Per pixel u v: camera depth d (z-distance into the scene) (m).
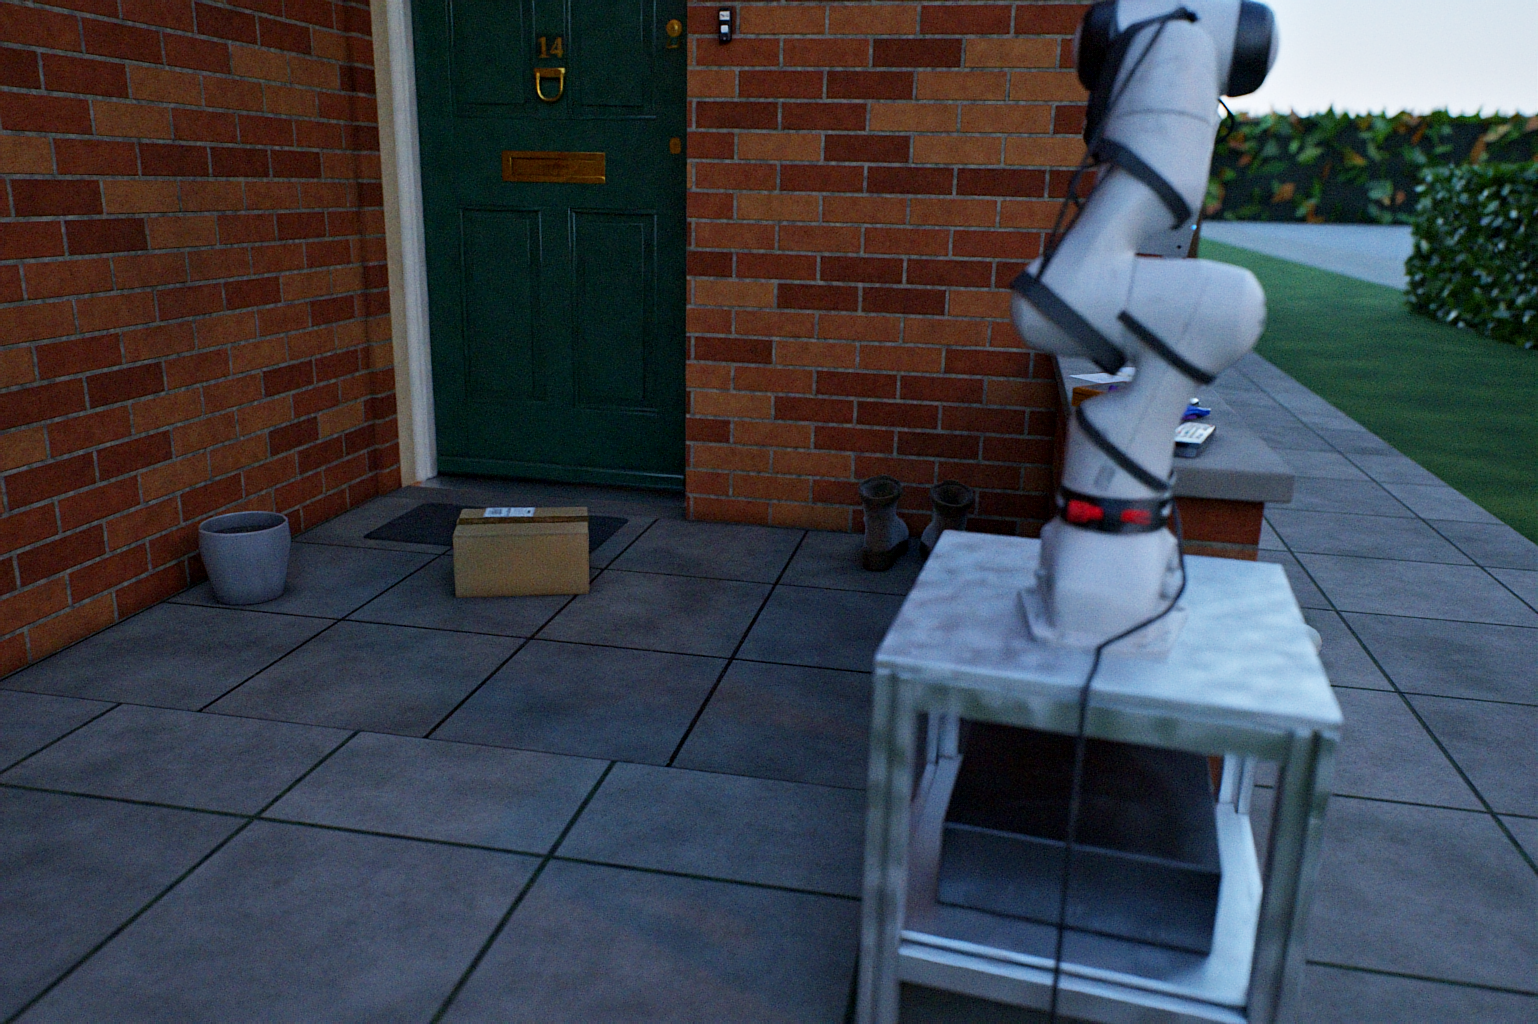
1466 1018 1.384
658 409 3.484
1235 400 5.399
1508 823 1.815
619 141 3.301
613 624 2.519
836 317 3.074
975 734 1.504
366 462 3.390
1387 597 2.812
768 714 2.113
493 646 2.386
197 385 2.654
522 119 3.339
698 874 1.624
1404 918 1.570
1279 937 1.135
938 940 1.259
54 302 2.241
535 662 2.314
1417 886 1.643
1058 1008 1.217
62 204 2.243
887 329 3.056
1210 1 1.280
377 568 2.837
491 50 3.311
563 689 2.195
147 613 2.519
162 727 2.013
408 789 1.829
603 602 2.647
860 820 1.771
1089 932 1.277
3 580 2.174
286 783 1.839
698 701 2.159
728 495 3.261
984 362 3.029
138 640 2.376
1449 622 2.658
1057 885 1.273
